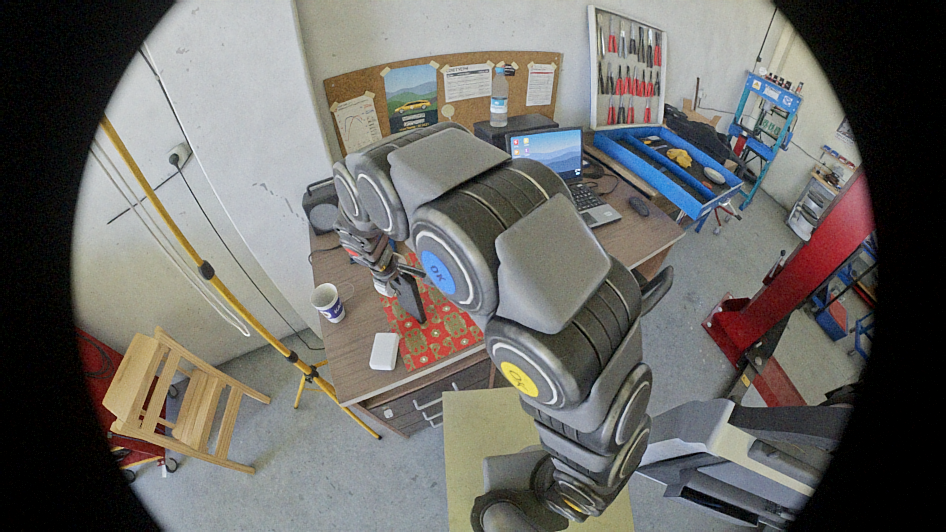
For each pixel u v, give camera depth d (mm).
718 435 351
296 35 504
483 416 574
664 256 1074
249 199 774
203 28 332
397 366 638
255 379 1287
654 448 620
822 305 1285
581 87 1224
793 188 2316
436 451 1128
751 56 1507
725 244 1984
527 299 97
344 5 571
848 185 512
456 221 97
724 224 2177
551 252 103
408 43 777
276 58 521
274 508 840
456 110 1059
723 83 1657
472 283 105
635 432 139
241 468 879
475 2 735
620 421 115
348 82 780
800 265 818
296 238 989
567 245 107
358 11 609
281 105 633
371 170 119
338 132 897
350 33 658
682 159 1239
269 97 593
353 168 148
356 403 648
